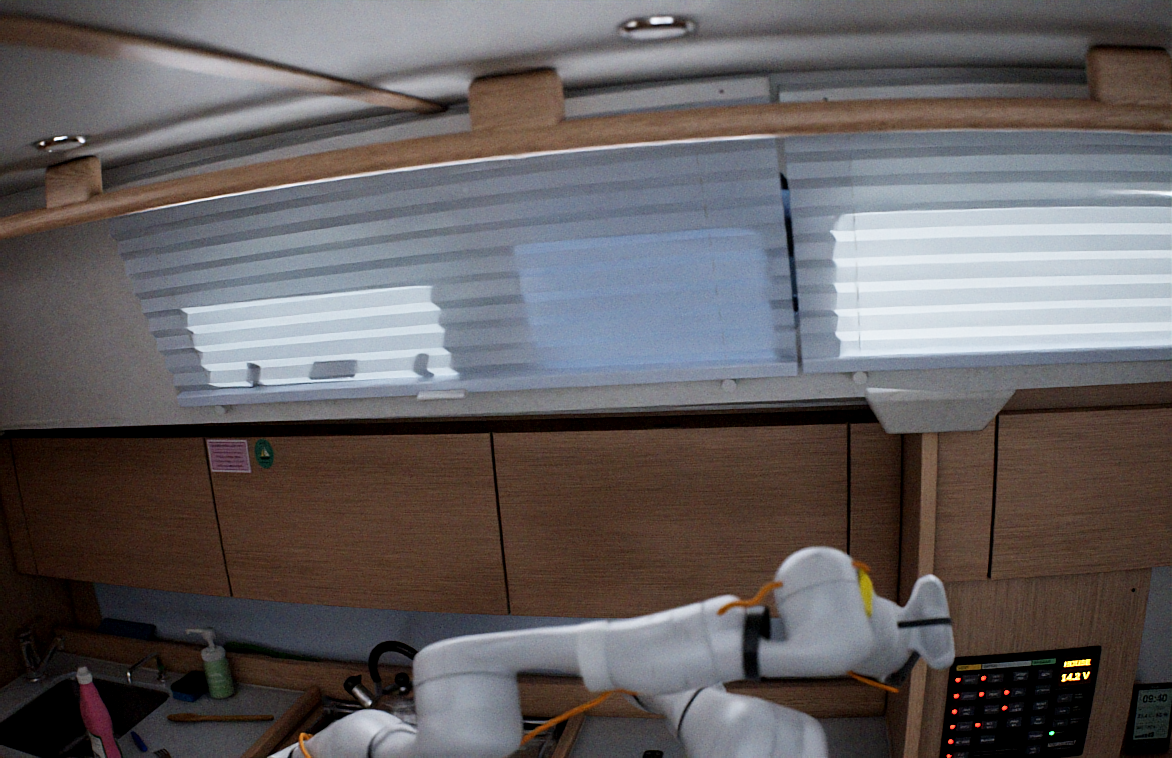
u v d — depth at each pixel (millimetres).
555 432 1575
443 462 1632
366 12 543
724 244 1044
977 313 1023
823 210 994
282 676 1902
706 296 1087
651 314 1117
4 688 1852
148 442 1778
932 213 968
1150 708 1353
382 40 635
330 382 1287
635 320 1128
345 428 1739
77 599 2141
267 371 1297
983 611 1265
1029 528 1211
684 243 1057
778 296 1063
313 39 599
